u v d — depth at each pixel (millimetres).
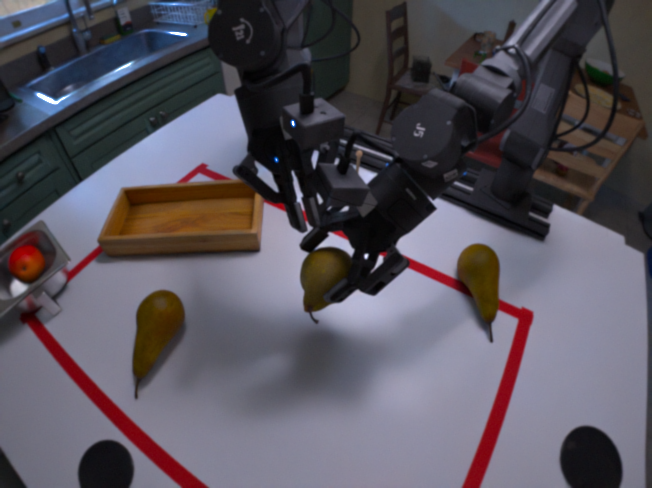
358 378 485
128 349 505
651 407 1208
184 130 912
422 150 296
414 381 481
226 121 937
